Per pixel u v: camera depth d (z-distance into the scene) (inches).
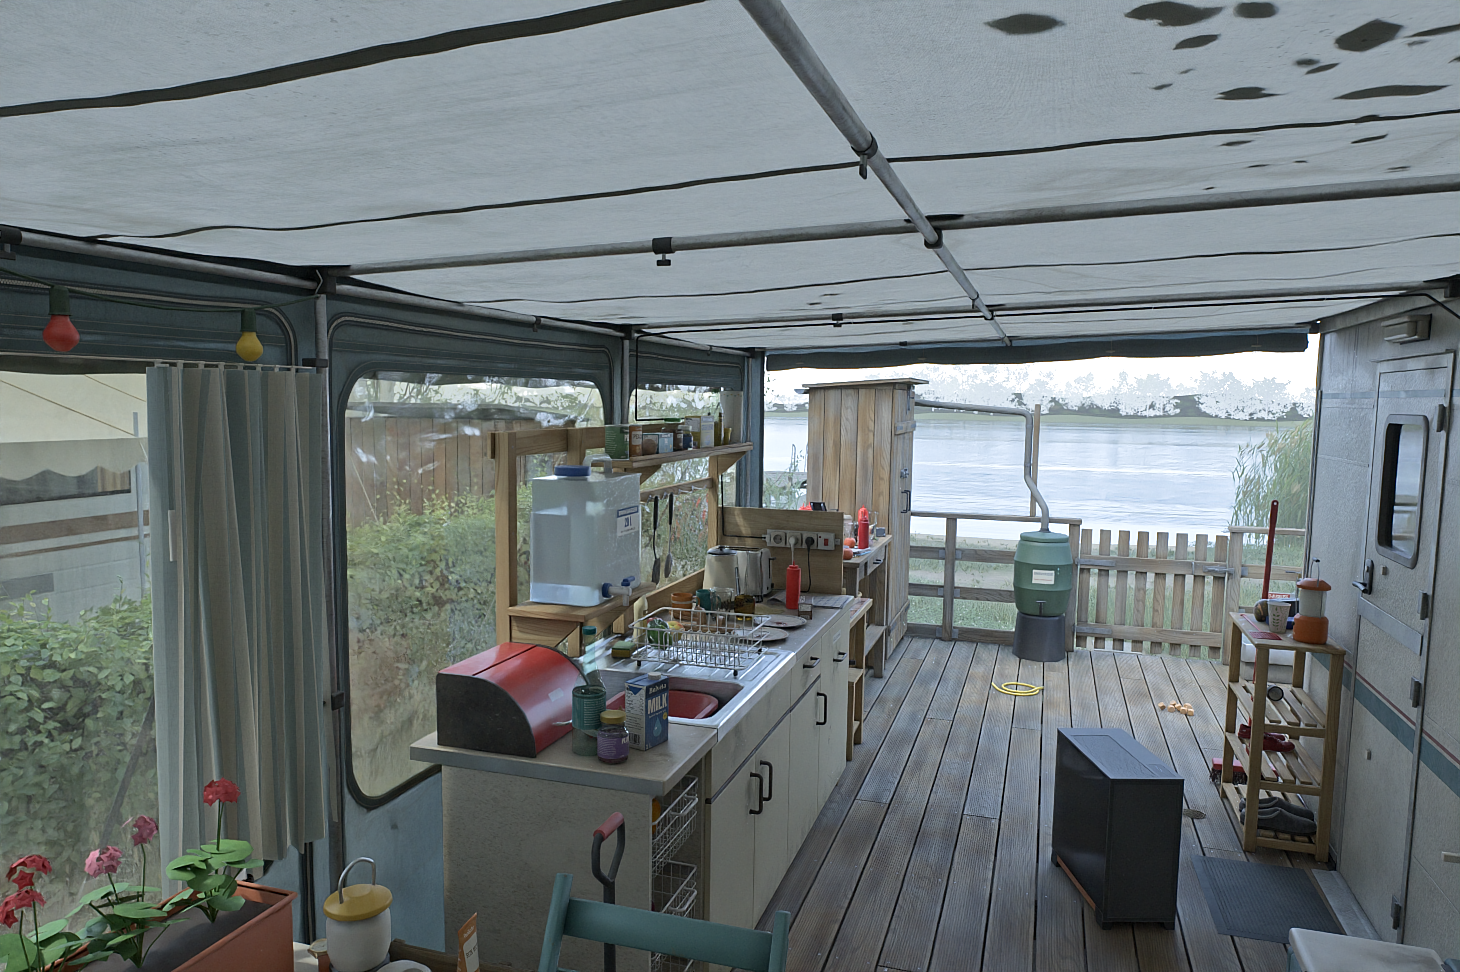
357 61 30.48
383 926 58.94
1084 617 262.74
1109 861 123.63
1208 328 167.34
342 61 30.43
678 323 133.61
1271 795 162.07
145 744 177.84
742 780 108.50
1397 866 118.24
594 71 32.19
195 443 67.20
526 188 48.38
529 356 114.58
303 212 51.00
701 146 41.61
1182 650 347.56
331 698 82.18
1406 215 64.92
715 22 28.92
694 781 95.78
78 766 154.95
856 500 240.98
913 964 116.33
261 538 73.55
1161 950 120.15
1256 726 145.07
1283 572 247.18
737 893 108.65
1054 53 31.09
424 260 75.94
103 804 159.95
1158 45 30.34
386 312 89.48
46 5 26.25
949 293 99.58
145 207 51.43
